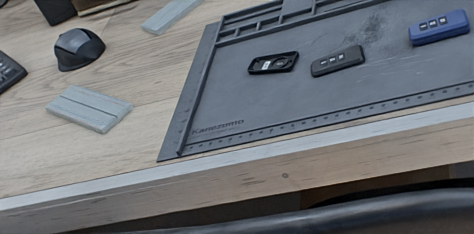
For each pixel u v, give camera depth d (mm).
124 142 883
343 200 1115
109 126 920
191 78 932
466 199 430
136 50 1074
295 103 791
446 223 436
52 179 885
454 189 435
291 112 781
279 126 770
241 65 905
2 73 1178
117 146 882
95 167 866
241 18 997
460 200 429
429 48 768
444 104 692
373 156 717
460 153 695
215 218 1896
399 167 721
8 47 1310
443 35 765
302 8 941
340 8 897
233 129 802
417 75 740
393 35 815
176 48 1024
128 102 958
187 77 938
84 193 832
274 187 771
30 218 881
